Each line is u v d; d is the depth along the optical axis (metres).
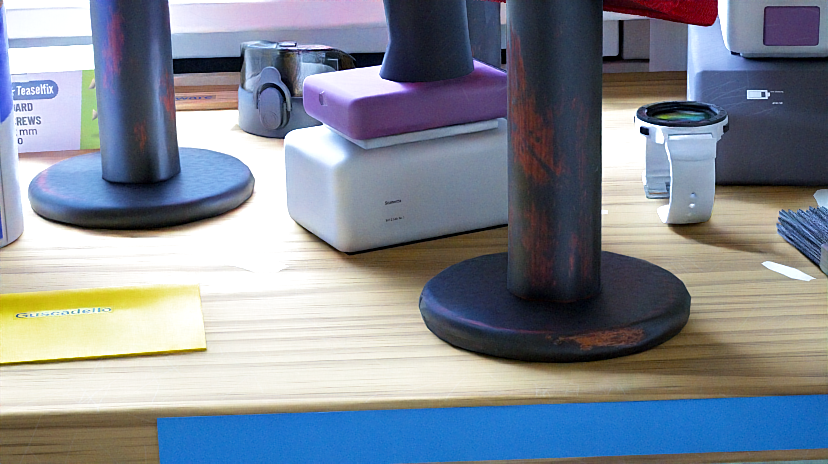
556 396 0.825
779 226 1.006
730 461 0.836
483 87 1.006
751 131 1.077
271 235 1.028
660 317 0.871
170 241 1.023
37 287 0.962
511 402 0.824
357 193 0.985
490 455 0.830
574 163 0.869
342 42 1.358
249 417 0.821
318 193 1.001
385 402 0.823
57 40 1.351
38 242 1.026
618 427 0.828
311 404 0.822
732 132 1.078
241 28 1.275
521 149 0.873
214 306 0.932
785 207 1.053
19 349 0.880
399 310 0.921
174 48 1.356
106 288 0.943
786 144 1.077
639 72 1.336
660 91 1.287
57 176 1.092
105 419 0.820
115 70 1.055
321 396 0.828
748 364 0.850
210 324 0.909
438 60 1.006
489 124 1.020
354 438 0.825
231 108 1.271
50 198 1.057
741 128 1.077
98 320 0.909
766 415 0.828
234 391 0.835
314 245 1.012
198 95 1.289
